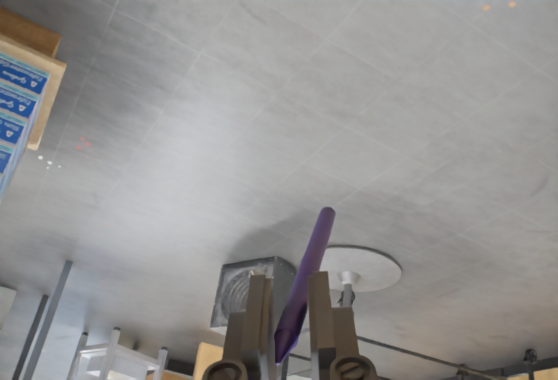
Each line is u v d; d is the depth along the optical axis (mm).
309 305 167
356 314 2763
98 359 3554
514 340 2802
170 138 1674
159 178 1880
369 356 3349
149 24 1294
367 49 1277
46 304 3256
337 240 2108
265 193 1879
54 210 2186
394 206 1848
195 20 1266
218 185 1872
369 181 1739
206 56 1360
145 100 1534
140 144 1720
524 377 3003
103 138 1717
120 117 1615
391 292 2471
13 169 1422
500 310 2493
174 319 3199
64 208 2161
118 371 3472
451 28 1197
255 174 1786
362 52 1287
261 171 1766
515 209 1773
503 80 1307
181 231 2207
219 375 145
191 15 1255
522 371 3073
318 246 226
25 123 1215
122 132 1678
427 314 2645
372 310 2689
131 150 1755
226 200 1952
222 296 2357
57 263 2671
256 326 158
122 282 2784
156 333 3492
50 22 1327
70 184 1992
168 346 3724
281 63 1349
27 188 2058
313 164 1698
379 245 2100
